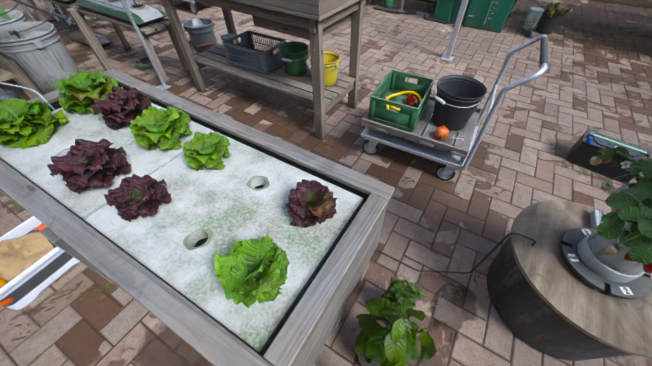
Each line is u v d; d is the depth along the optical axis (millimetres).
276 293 629
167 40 3232
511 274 1091
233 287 588
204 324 586
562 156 1983
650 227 690
